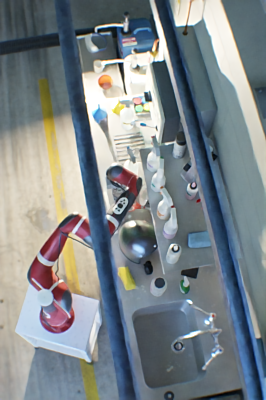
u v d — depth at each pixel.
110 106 3.824
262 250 2.611
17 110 4.809
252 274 2.840
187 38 3.127
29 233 4.441
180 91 1.371
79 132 1.369
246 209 2.771
